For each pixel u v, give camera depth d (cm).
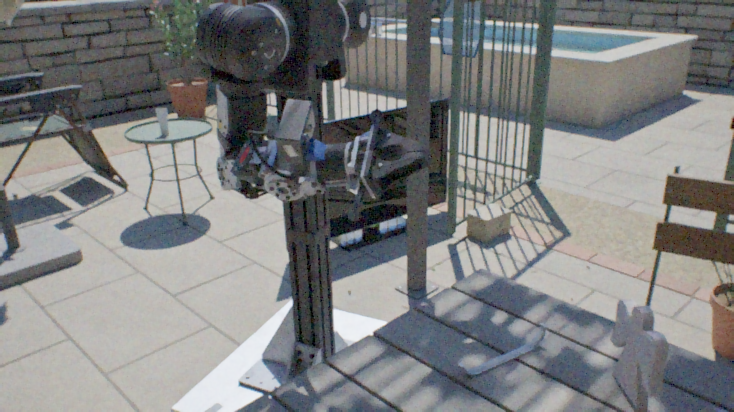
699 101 544.9
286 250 276.3
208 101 586.5
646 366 75.1
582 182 363.2
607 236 295.2
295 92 99.3
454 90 263.0
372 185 75.8
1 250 279.9
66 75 509.2
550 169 385.7
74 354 215.8
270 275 266.0
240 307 242.3
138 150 441.8
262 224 316.1
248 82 91.5
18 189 372.3
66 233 310.8
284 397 81.8
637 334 77.2
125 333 227.2
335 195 281.8
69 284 262.2
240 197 352.6
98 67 526.2
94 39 517.5
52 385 200.3
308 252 116.7
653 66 509.3
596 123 467.5
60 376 204.5
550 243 288.4
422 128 223.5
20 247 280.2
